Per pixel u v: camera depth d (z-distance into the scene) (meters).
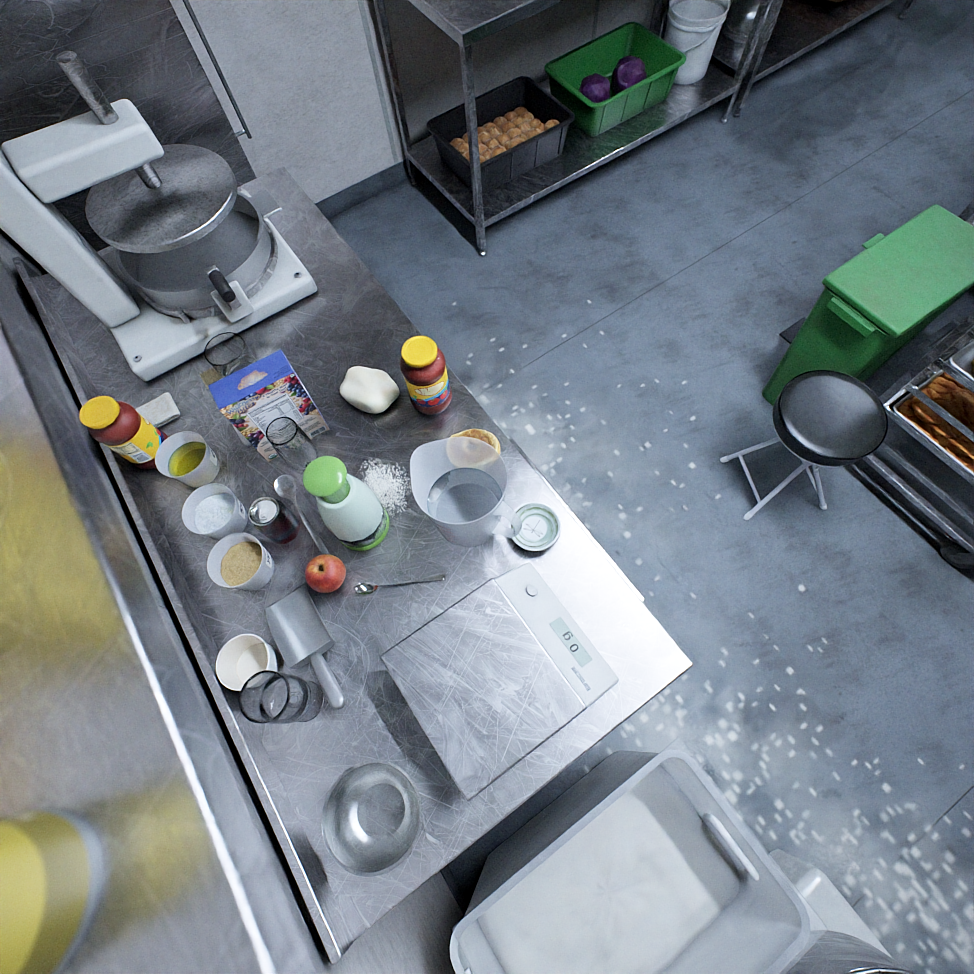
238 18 1.901
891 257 1.633
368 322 1.237
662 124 2.572
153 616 0.273
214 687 0.872
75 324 1.268
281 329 1.239
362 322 1.238
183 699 0.252
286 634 0.955
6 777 0.227
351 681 0.926
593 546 1.006
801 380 1.615
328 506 0.872
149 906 0.208
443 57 2.402
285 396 0.980
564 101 2.547
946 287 1.579
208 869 0.211
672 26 2.517
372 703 0.910
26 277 1.249
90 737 0.232
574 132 2.573
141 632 0.253
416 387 1.038
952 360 1.501
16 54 1.165
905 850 1.548
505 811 0.840
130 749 0.230
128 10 1.207
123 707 0.236
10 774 0.228
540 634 0.875
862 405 1.571
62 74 1.220
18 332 0.337
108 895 0.210
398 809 0.843
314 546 1.026
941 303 1.559
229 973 0.199
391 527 1.036
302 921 0.761
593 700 0.837
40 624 0.253
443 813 0.842
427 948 1.097
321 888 0.782
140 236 1.042
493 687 0.827
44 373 0.333
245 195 1.238
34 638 0.250
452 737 0.801
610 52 2.652
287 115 2.208
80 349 1.238
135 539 1.007
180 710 0.244
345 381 1.131
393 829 0.833
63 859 0.201
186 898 0.208
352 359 1.197
